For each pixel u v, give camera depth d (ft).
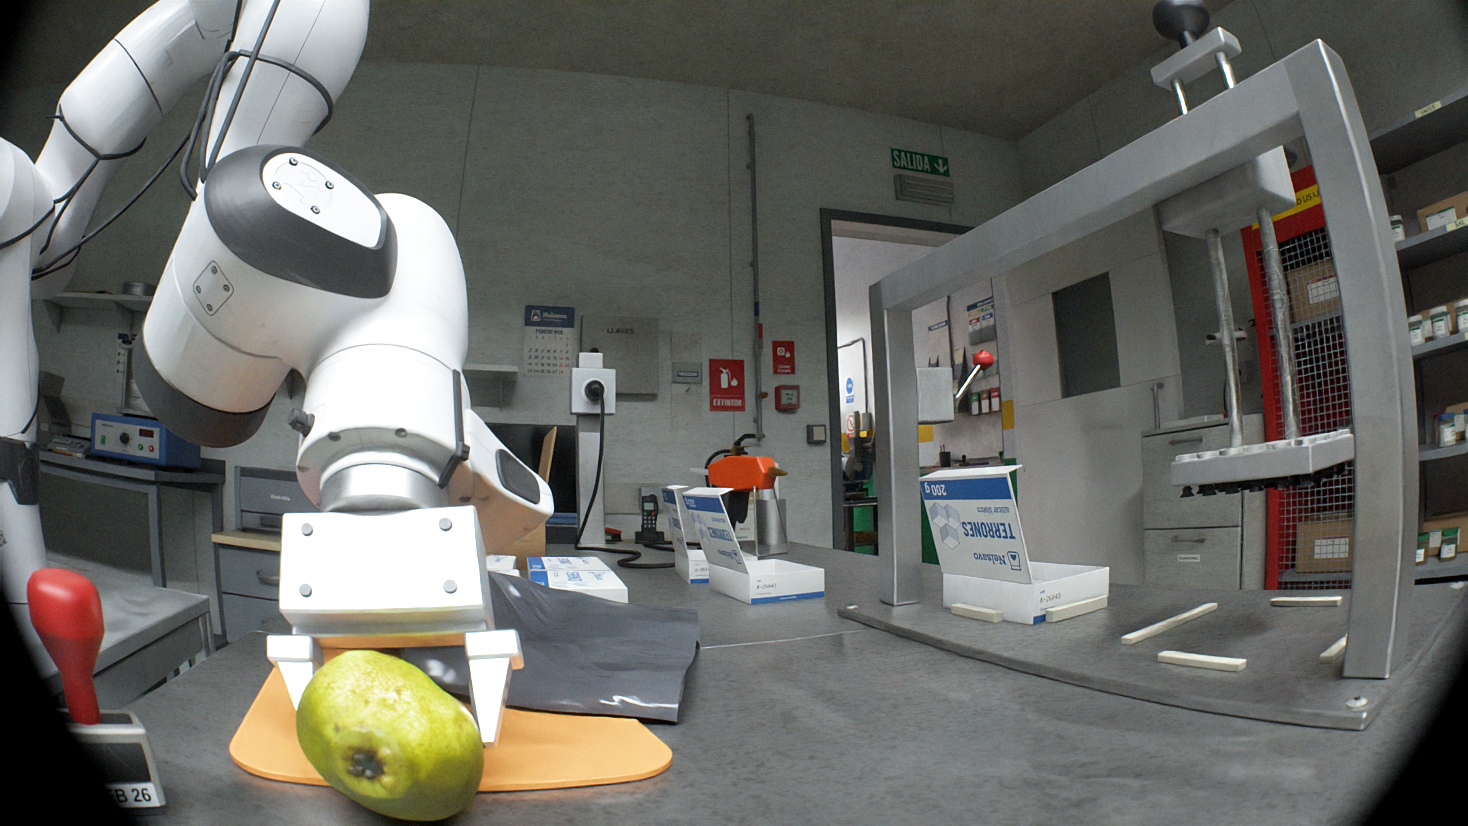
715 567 2.578
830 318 10.583
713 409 9.789
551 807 0.716
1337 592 1.104
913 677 1.305
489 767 0.795
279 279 0.881
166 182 7.713
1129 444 8.959
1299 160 6.827
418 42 8.853
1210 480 1.121
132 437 5.531
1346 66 5.894
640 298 9.781
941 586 2.408
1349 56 5.819
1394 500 0.649
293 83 1.304
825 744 0.968
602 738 0.963
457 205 9.201
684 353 9.811
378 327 1.014
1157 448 7.038
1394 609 0.605
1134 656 1.113
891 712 1.099
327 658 1.185
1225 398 8.032
